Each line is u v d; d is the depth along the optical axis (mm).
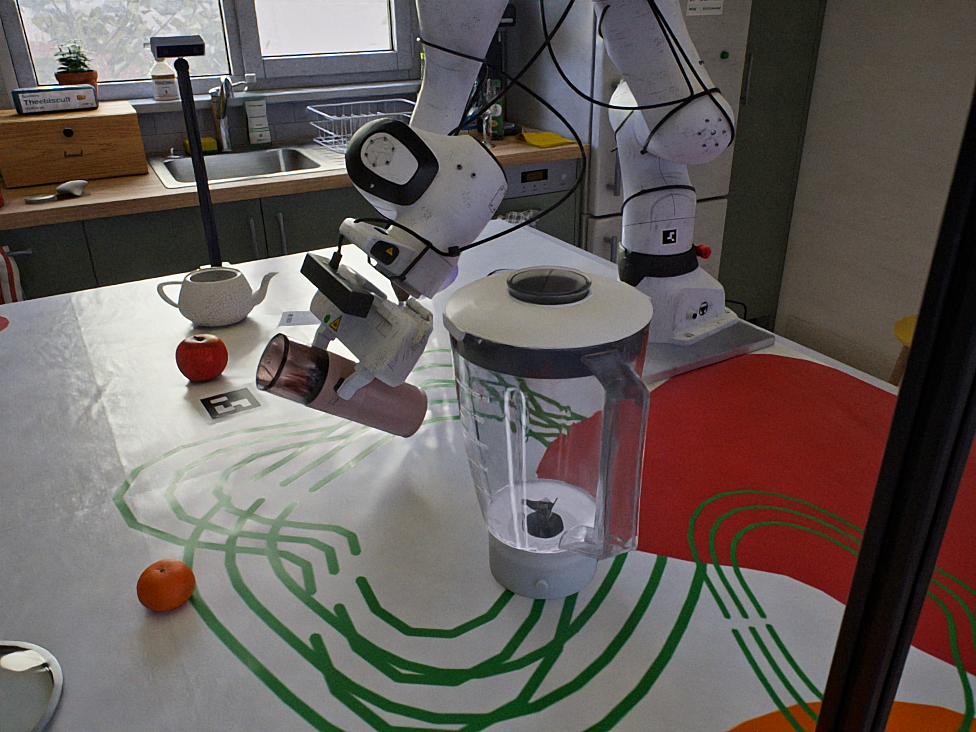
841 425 1051
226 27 2546
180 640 721
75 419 1089
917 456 278
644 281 1233
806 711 644
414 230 875
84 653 708
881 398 1117
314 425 1067
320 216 2291
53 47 2301
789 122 3009
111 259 2072
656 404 1108
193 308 1335
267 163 2566
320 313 954
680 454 992
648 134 1120
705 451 998
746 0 2606
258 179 2180
